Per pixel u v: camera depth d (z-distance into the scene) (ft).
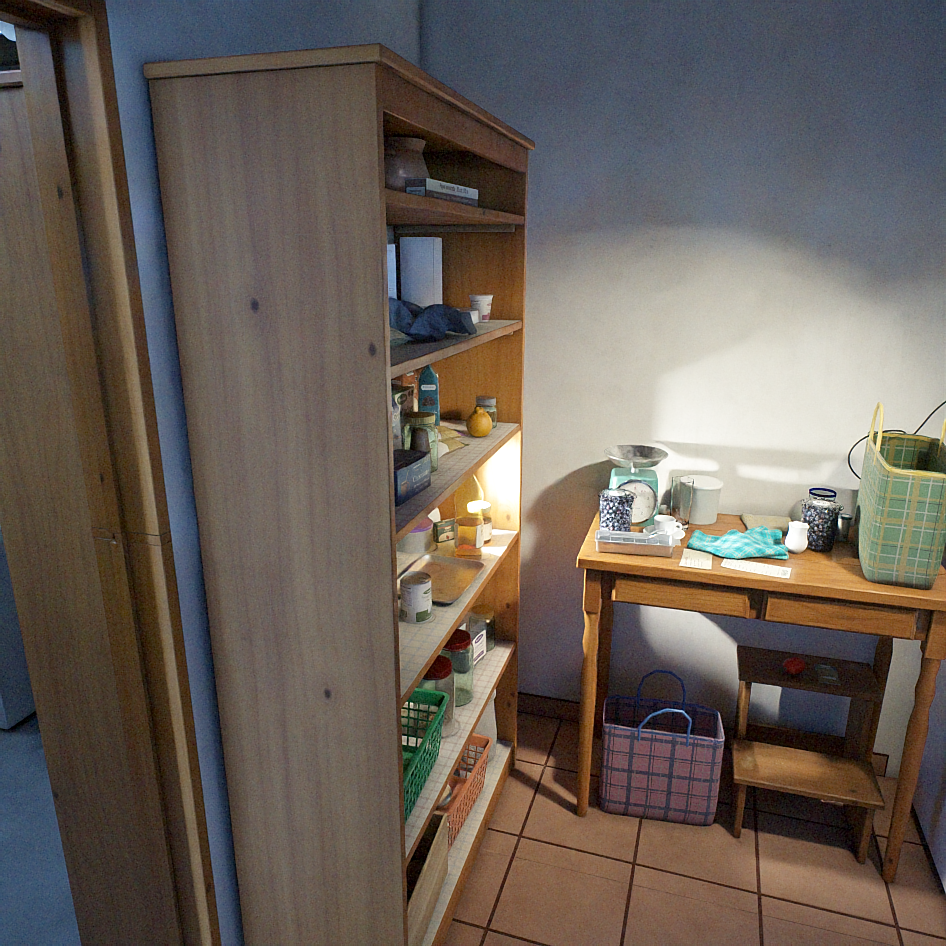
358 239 3.837
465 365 7.218
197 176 4.004
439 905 6.178
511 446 7.307
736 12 6.675
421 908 5.729
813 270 7.058
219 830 5.286
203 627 4.908
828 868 6.967
